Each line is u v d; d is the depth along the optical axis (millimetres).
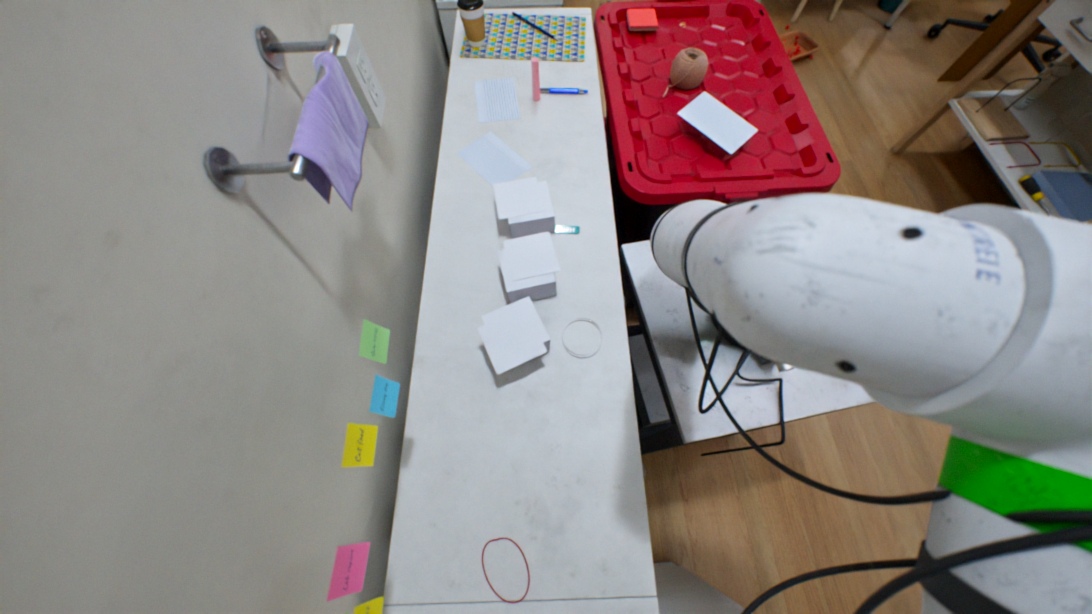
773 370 723
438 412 634
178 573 283
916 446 1316
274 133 415
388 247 709
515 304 650
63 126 229
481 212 800
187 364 299
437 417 631
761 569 1172
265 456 376
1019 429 189
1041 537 184
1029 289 170
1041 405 174
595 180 834
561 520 570
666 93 939
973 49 1441
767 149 864
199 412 307
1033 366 166
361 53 564
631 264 817
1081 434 179
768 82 962
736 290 204
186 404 297
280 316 408
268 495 377
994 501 208
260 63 399
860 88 2050
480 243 769
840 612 1129
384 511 632
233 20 366
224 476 328
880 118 1959
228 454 333
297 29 466
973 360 180
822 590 1150
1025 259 175
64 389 222
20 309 206
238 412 346
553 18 1066
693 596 843
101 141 248
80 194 235
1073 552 180
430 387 651
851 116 1965
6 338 200
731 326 223
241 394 351
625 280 920
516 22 1058
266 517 373
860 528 1216
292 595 403
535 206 731
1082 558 177
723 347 741
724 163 853
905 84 2063
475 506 578
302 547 423
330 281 508
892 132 1919
